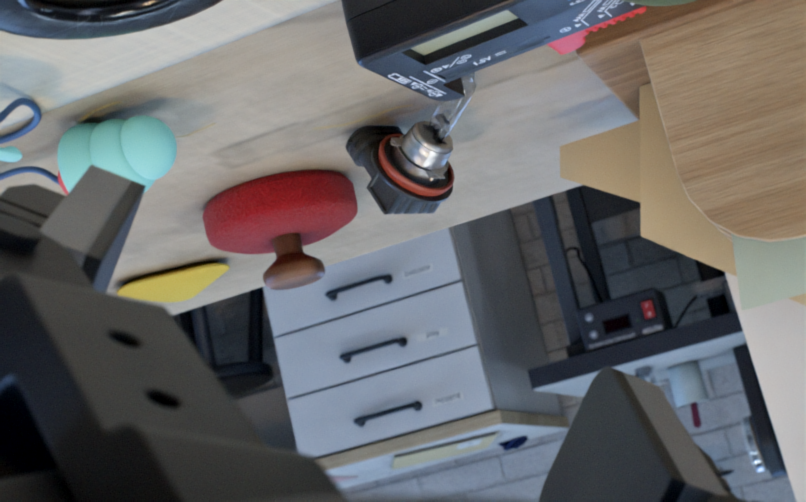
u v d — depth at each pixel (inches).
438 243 117.97
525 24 15.56
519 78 20.31
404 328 118.07
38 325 3.94
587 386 116.86
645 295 108.28
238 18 16.01
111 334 4.06
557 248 114.11
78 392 3.61
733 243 18.20
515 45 16.13
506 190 26.26
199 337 126.37
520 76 20.23
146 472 3.19
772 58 17.58
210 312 149.76
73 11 13.80
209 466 3.24
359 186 23.76
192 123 19.01
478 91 20.44
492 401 115.10
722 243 19.87
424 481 139.32
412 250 118.69
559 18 15.57
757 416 111.91
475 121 21.78
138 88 17.38
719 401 130.49
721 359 120.66
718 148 17.67
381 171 19.98
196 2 14.09
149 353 4.02
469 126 21.96
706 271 116.65
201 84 17.73
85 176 6.37
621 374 6.92
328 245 27.18
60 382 3.72
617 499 6.20
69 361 3.74
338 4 16.33
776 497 127.72
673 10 17.91
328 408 119.54
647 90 20.01
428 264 118.02
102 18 13.98
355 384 118.96
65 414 3.65
